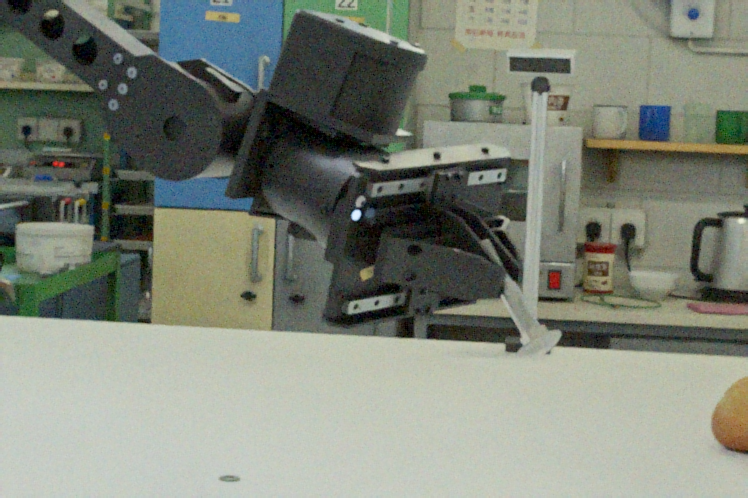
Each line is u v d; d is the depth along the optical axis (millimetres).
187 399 1612
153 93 863
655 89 3979
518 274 771
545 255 3652
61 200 3763
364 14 3564
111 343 1960
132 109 868
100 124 6528
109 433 1433
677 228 4005
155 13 6419
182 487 1243
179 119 862
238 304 3646
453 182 790
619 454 1432
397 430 1499
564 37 3985
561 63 1993
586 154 4007
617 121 3881
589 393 1743
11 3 945
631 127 3992
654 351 3548
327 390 1696
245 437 1439
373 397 1665
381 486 1273
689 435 1532
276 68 834
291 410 1576
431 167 782
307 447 1408
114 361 1827
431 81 4021
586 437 1502
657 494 1285
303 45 827
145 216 6550
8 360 1804
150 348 1933
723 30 3953
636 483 1320
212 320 3654
